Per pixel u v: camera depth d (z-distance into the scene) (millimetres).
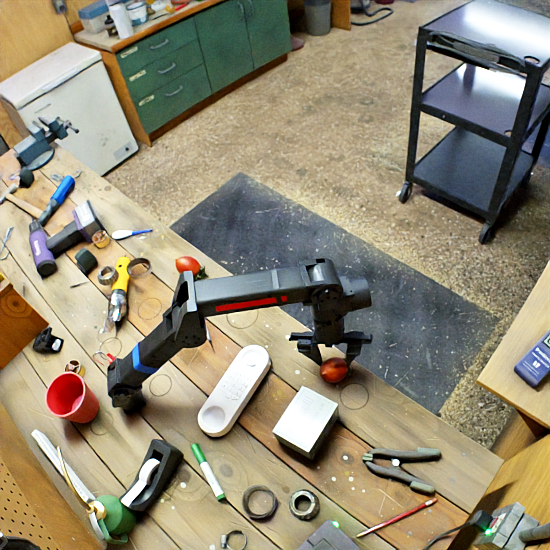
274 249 2362
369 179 2666
